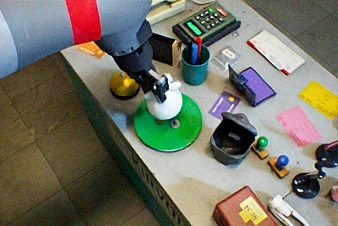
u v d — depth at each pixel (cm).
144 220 168.1
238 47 102.4
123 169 160.7
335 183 81.8
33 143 190.1
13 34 41.1
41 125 195.4
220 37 103.2
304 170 83.6
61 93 205.3
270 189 81.6
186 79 95.0
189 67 89.2
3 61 41.9
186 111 91.8
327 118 90.1
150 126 90.3
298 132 88.4
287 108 92.0
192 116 90.7
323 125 89.2
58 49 47.1
